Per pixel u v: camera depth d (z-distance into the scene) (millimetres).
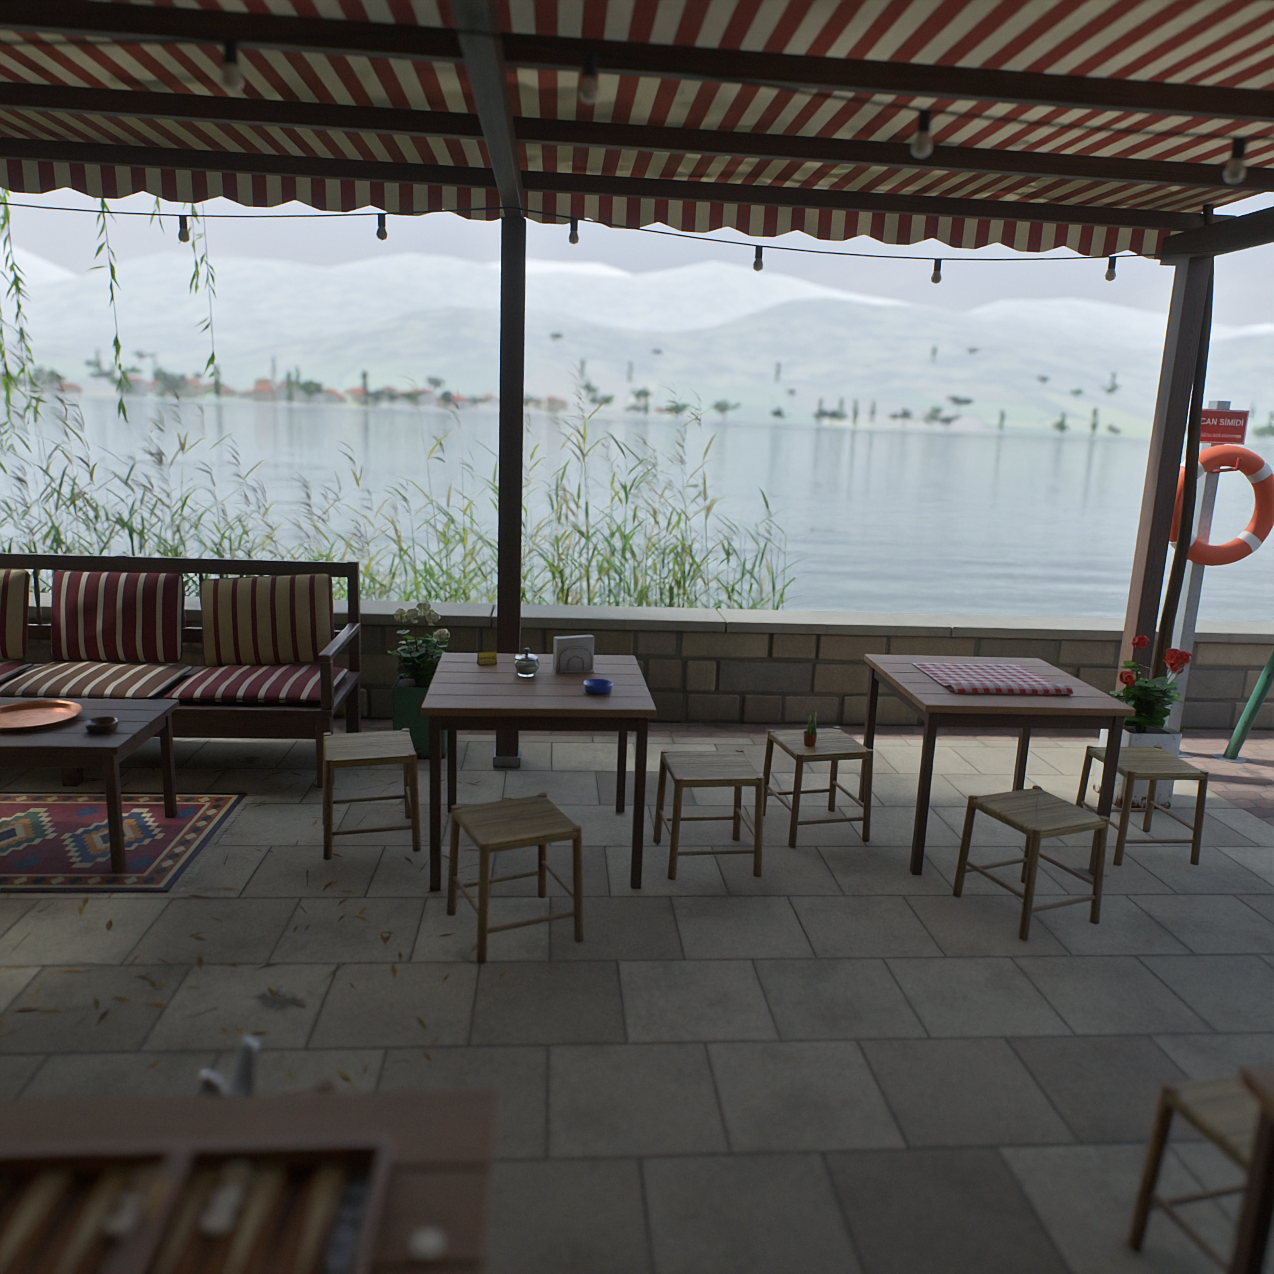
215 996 2693
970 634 5270
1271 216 3841
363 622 4981
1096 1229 2027
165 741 3746
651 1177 2116
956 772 4690
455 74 2995
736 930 3155
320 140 3818
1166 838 4019
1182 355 4396
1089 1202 2097
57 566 4511
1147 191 4033
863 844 3842
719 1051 2547
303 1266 1094
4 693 4031
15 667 4387
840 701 5328
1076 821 3202
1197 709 5503
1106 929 3259
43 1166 1209
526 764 4561
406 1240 1142
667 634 5165
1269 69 2716
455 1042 2540
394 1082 2380
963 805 4282
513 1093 2359
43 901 3158
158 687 4194
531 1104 2324
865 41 2633
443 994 2746
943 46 2618
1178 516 4686
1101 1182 2155
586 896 3337
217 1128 1306
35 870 3347
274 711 4085
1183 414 4452
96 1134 1286
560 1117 2285
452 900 3163
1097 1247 1982
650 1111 2317
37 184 4097
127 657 4466
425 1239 1137
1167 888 3573
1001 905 3394
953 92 2705
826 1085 2434
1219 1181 2172
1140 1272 1927
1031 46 2569
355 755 3533
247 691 4140
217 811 3886
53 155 3896
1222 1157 2245
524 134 3331
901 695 3788
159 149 3924
